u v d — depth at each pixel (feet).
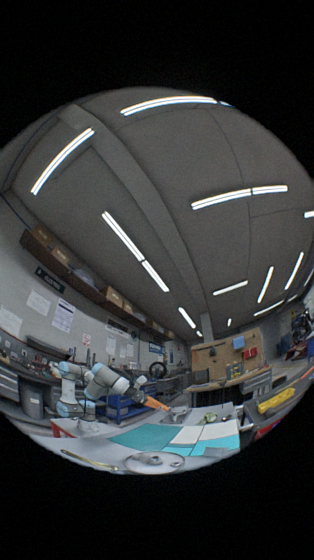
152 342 14.559
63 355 5.367
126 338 10.857
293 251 6.451
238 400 3.487
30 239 4.493
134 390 1.049
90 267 9.606
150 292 12.061
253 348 4.722
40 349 4.296
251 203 4.827
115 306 9.295
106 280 10.819
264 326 19.130
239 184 4.167
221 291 11.575
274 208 4.367
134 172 3.989
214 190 4.885
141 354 11.867
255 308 16.046
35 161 2.575
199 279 10.506
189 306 14.205
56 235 7.096
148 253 8.560
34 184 2.916
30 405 1.306
